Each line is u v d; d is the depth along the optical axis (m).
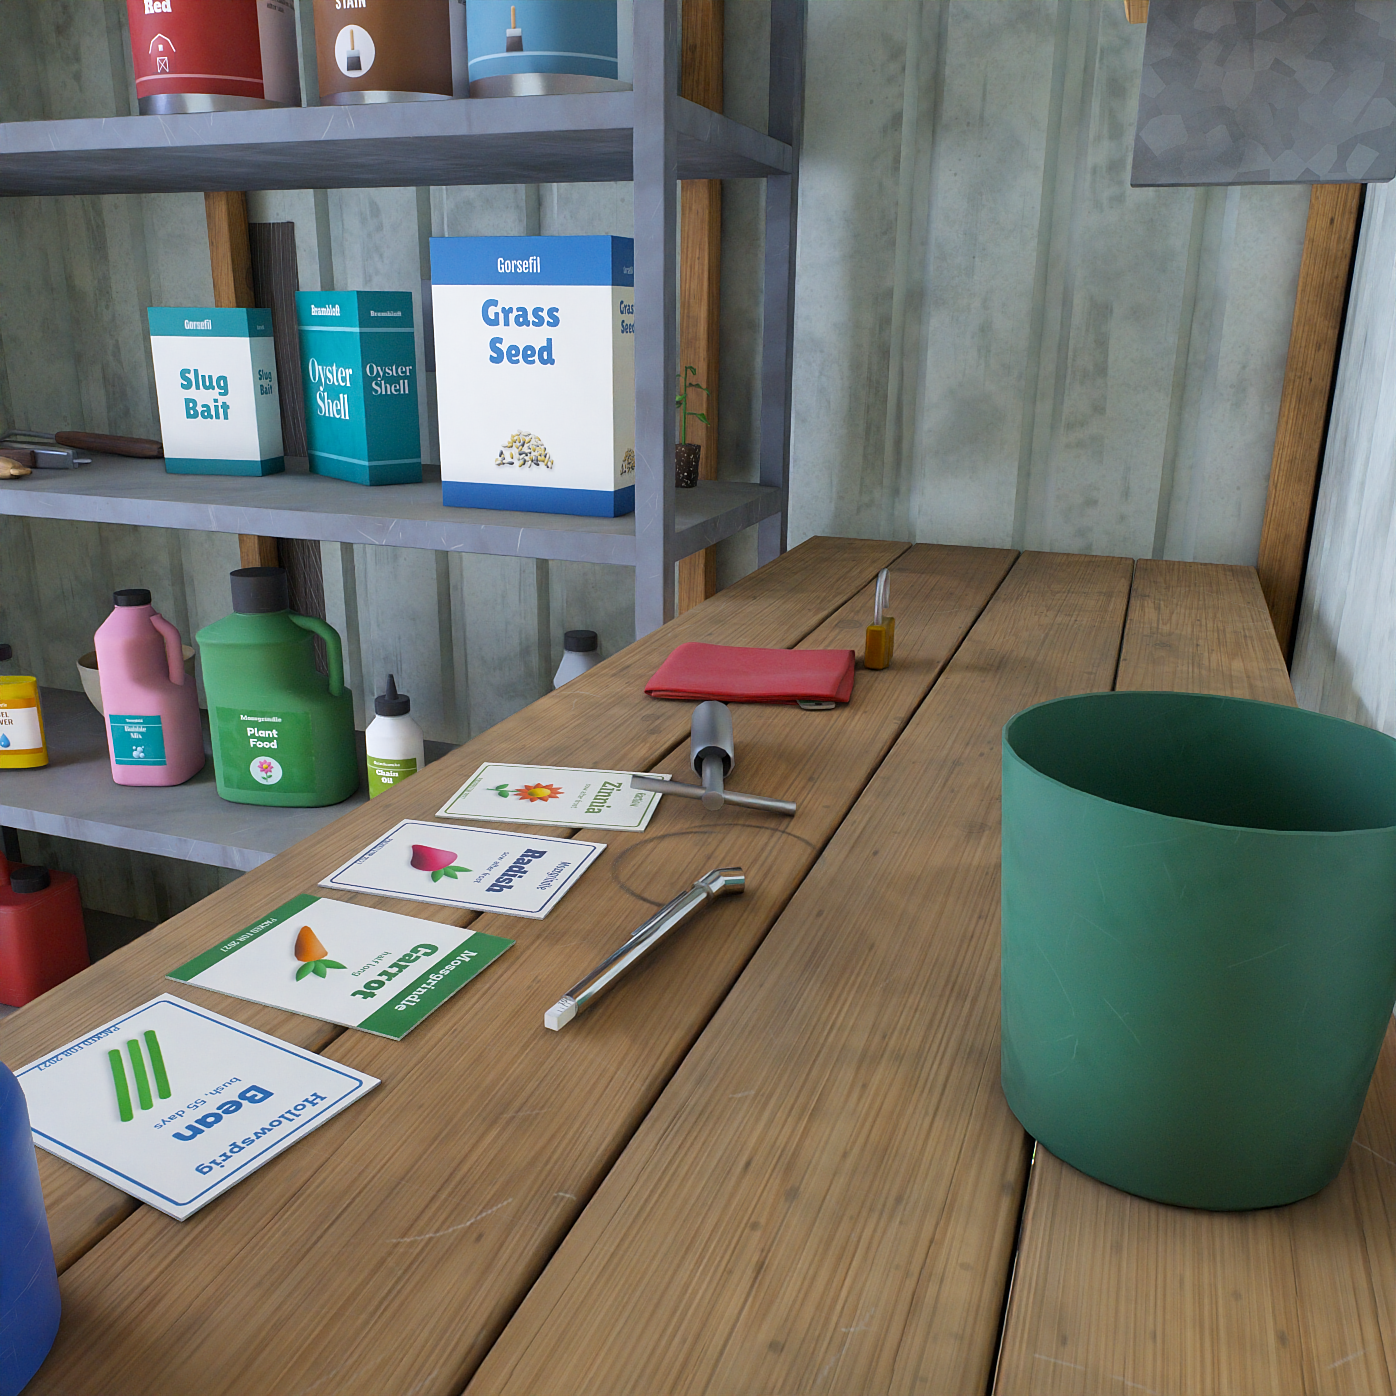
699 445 1.498
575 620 1.753
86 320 1.898
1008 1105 0.432
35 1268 0.312
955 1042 0.469
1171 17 0.759
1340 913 0.340
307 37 1.654
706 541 1.279
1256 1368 0.325
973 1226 0.374
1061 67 1.367
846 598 1.209
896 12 1.400
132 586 2.012
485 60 1.161
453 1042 0.465
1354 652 1.008
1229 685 0.930
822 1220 0.376
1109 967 0.364
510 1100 0.431
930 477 1.530
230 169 1.424
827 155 1.467
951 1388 0.317
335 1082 0.438
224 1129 0.412
